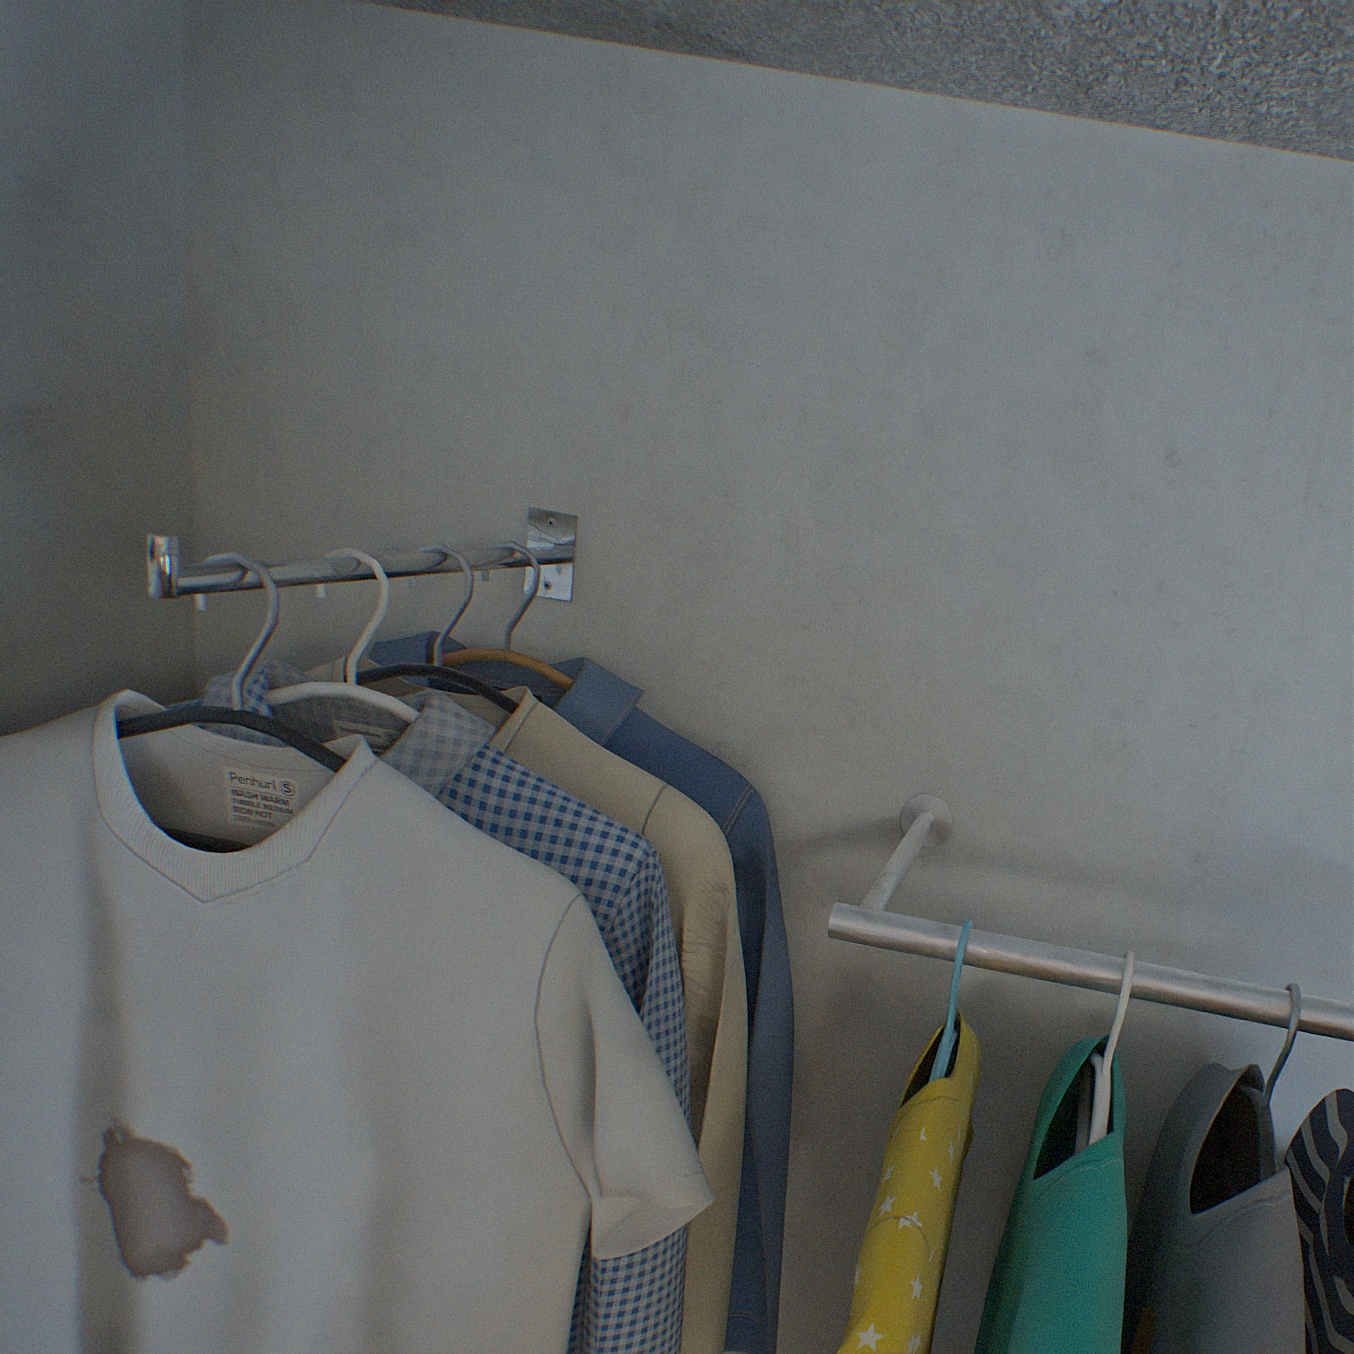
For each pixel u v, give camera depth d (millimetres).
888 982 1156
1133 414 992
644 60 957
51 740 715
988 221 963
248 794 749
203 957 724
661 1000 836
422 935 708
